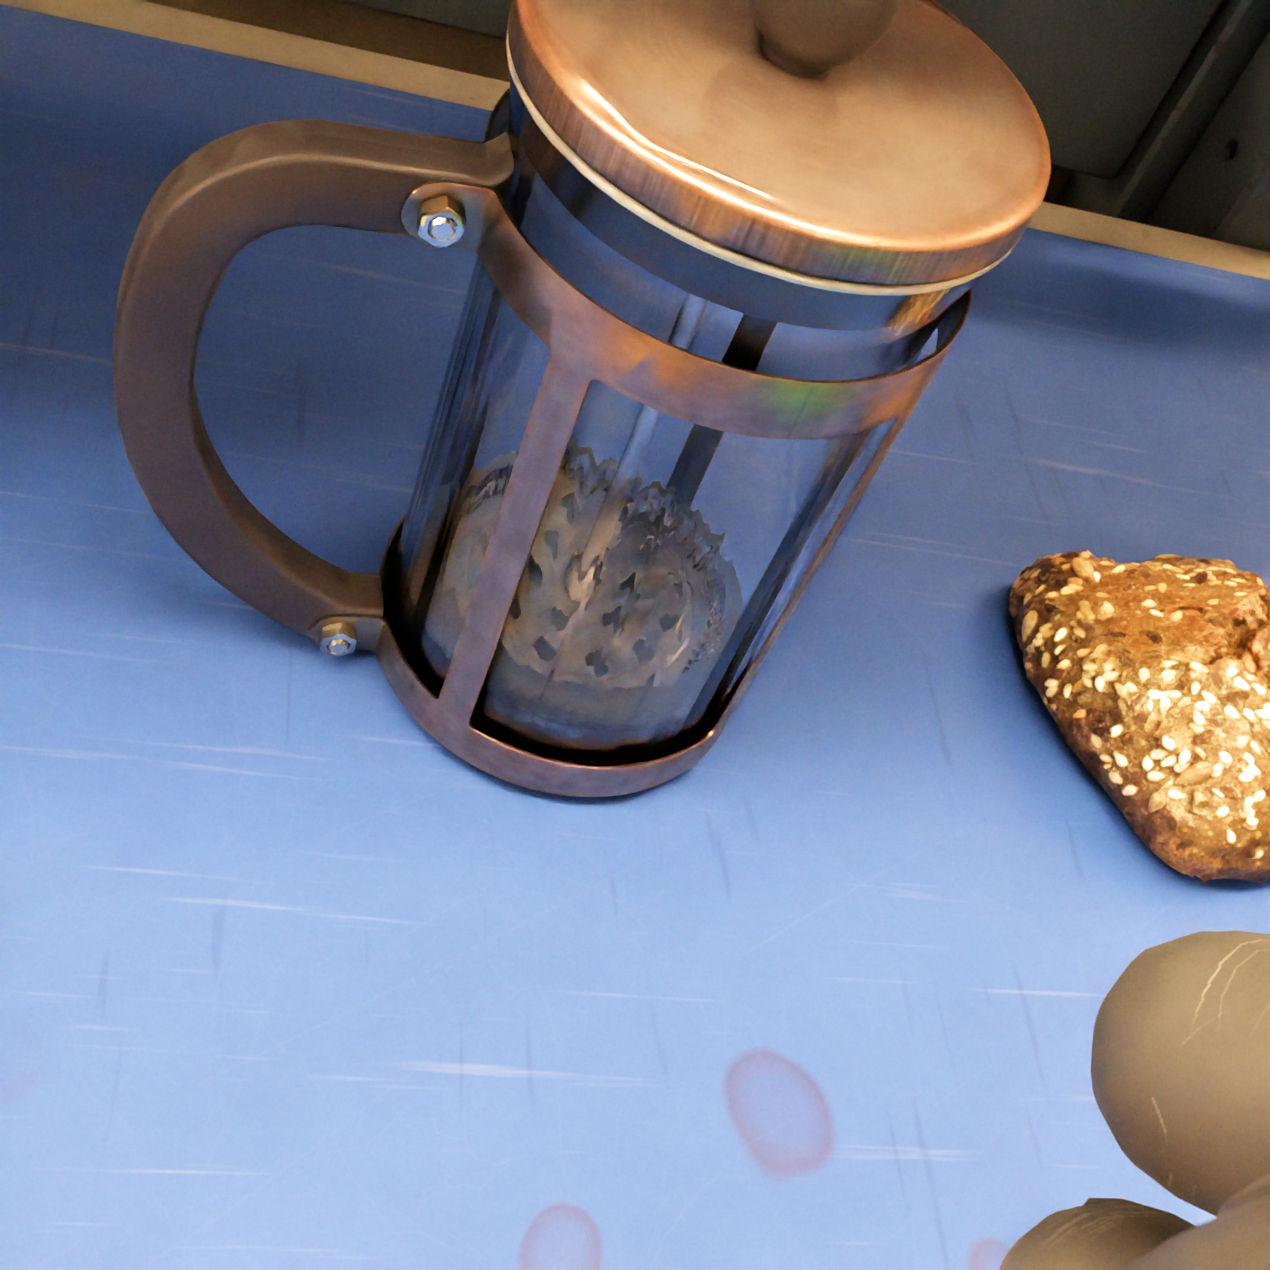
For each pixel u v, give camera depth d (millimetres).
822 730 417
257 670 375
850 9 263
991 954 387
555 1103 329
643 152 250
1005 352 553
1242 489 544
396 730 376
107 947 322
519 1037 336
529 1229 311
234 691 369
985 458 511
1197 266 632
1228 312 616
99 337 428
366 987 333
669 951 360
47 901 324
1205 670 419
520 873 362
